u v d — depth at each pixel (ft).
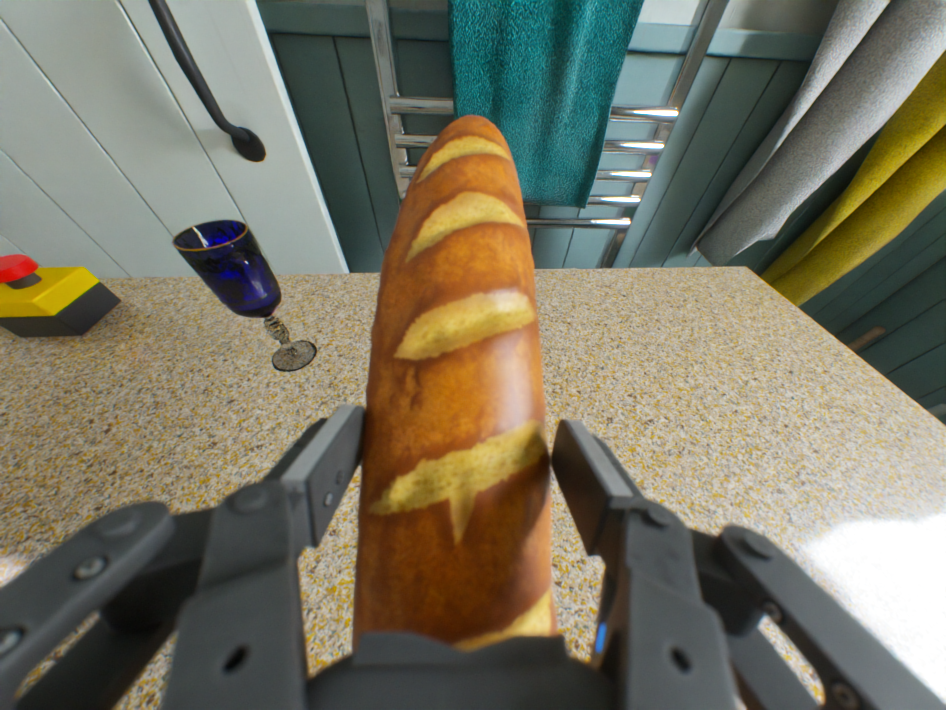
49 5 1.013
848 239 2.047
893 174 1.809
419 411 0.305
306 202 1.561
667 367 1.126
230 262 0.726
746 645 0.195
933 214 2.298
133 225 1.596
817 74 1.376
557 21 1.143
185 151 1.358
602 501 0.239
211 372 1.032
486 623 0.242
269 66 1.164
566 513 0.772
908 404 1.050
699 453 0.897
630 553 0.182
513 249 0.410
